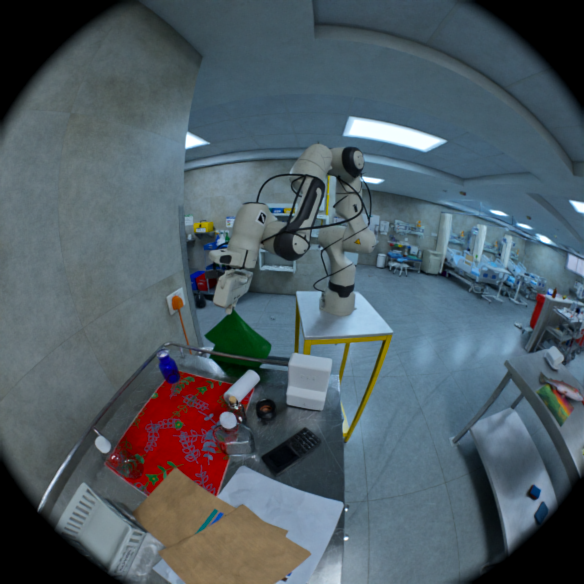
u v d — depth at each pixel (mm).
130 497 139
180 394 460
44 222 166
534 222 2100
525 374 506
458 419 1102
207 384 515
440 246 5269
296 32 338
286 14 214
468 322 2676
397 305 3333
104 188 336
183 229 793
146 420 346
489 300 3409
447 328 2543
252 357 567
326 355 2096
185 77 427
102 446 153
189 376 533
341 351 2161
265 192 3006
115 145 311
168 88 385
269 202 3065
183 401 439
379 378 1738
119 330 467
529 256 4446
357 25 284
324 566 87
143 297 587
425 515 452
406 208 5271
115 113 245
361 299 1052
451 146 1404
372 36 322
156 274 653
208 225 3095
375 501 662
